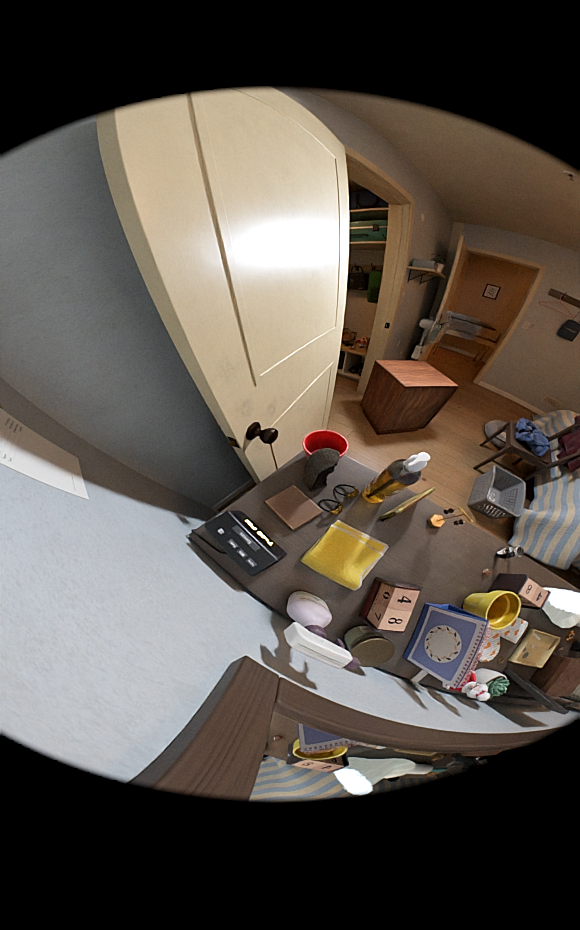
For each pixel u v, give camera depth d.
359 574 0.319
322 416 1.203
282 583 0.333
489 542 0.314
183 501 0.769
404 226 0.455
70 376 0.292
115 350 0.328
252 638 0.167
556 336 0.842
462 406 1.751
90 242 0.119
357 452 1.471
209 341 0.252
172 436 0.621
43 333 0.197
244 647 0.138
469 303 1.954
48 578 0.077
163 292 0.155
